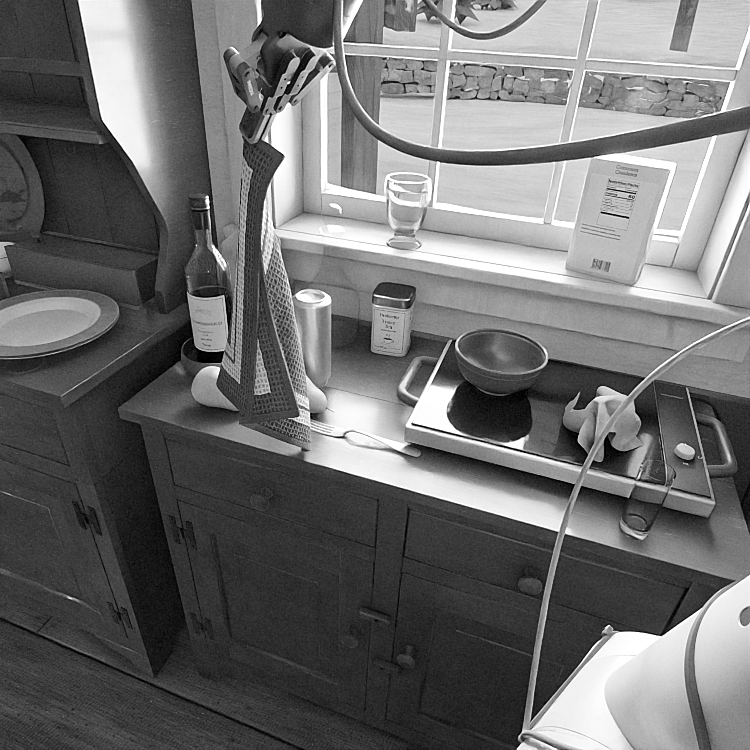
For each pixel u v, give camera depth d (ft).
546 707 1.120
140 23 2.900
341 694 3.812
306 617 3.482
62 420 3.051
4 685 4.286
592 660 1.172
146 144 3.131
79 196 4.163
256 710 4.224
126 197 4.021
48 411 3.054
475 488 2.567
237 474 3.003
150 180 3.223
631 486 2.456
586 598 2.592
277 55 1.534
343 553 3.040
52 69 2.779
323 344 3.046
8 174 4.239
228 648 4.033
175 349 3.744
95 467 3.252
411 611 3.086
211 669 4.301
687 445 2.624
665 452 2.623
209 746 3.998
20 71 2.849
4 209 4.390
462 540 2.676
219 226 3.941
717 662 0.746
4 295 3.626
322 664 3.722
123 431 3.420
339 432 2.858
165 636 4.415
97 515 3.431
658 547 2.314
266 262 2.082
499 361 3.153
